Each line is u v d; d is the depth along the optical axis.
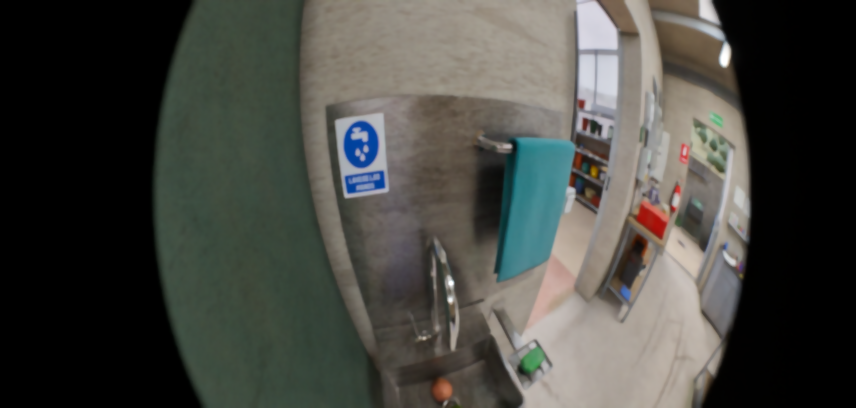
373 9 0.242
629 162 0.974
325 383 0.187
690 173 1.652
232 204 0.080
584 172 3.229
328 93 0.264
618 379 0.662
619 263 1.613
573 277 1.769
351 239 0.365
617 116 1.039
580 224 2.704
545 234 0.452
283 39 0.146
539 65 0.393
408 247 0.422
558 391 0.831
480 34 0.325
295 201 0.230
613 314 1.204
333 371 0.232
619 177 1.091
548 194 0.409
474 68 0.347
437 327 0.476
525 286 0.679
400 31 0.276
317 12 0.198
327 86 0.259
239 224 0.089
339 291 0.386
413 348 0.488
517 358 0.460
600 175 2.866
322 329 0.246
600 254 1.316
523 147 0.335
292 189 0.222
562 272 1.863
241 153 0.095
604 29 1.918
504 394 0.423
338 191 0.325
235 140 0.082
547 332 1.283
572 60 0.423
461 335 0.536
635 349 0.771
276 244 0.161
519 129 0.428
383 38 0.270
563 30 0.380
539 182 0.382
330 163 0.305
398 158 0.351
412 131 0.345
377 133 0.321
